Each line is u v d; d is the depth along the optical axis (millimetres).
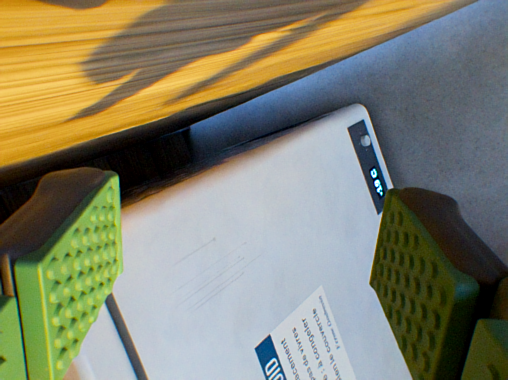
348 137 1017
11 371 61
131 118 558
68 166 1230
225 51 328
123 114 484
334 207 931
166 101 510
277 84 993
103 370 537
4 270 67
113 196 93
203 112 1001
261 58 444
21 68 194
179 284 632
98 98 329
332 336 851
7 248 67
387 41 1057
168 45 245
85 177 89
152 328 593
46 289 68
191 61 317
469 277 70
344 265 919
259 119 1354
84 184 87
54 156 708
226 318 681
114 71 260
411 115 1079
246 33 293
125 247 585
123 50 222
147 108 510
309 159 899
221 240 700
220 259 692
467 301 69
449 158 1061
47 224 74
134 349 574
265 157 809
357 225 980
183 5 187
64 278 74
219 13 219
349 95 1155
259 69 542
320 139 938
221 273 688
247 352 699
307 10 296
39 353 72
